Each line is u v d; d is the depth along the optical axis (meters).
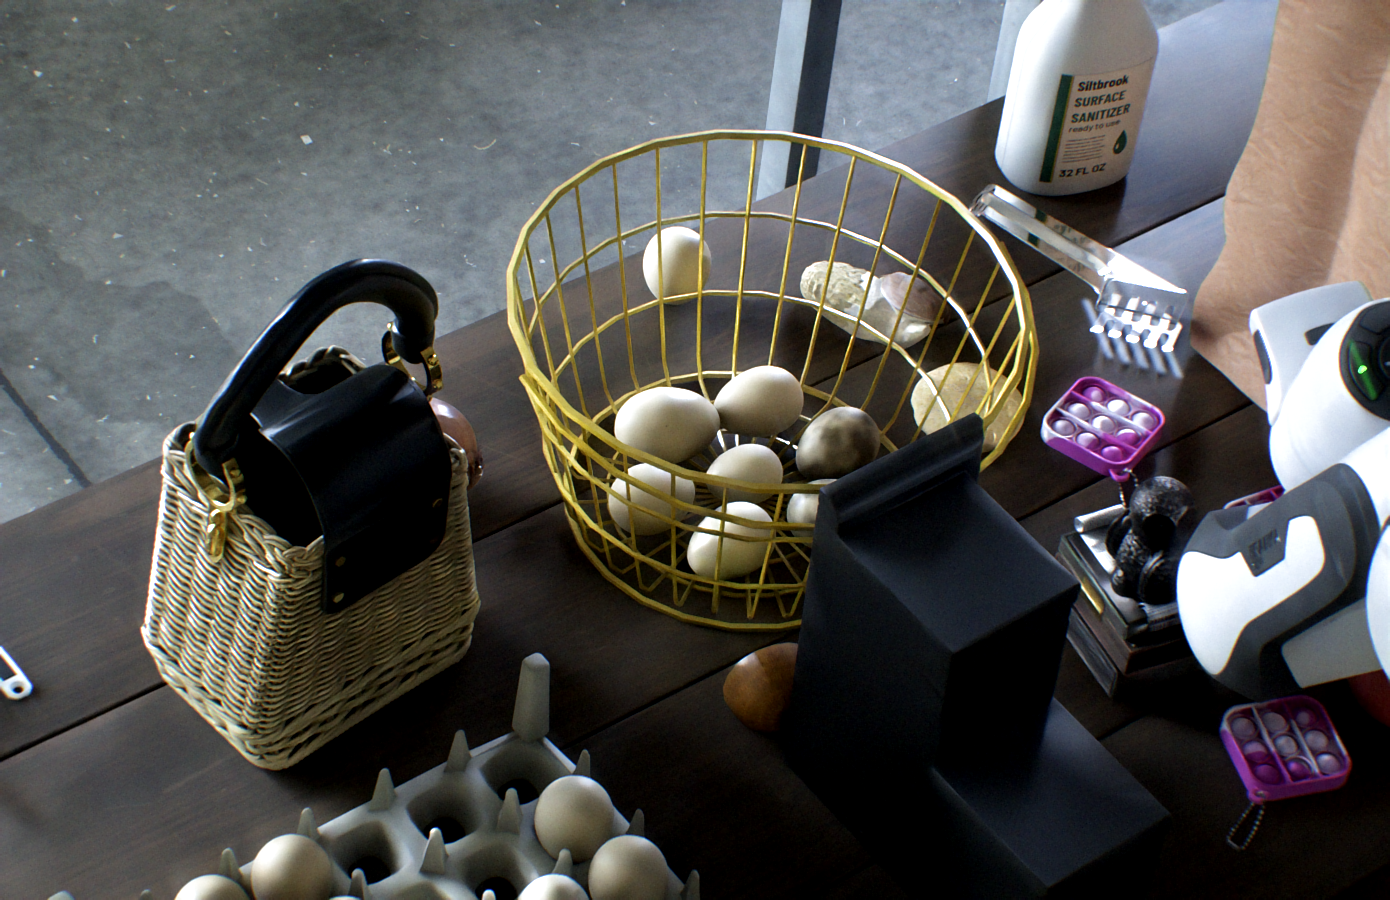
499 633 2.080
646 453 1.955
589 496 2.164
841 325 2.285
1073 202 2.395
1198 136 2.455
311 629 1.921
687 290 2.259
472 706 2.040
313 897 1.883
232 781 1.986
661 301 2.202
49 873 1.931
